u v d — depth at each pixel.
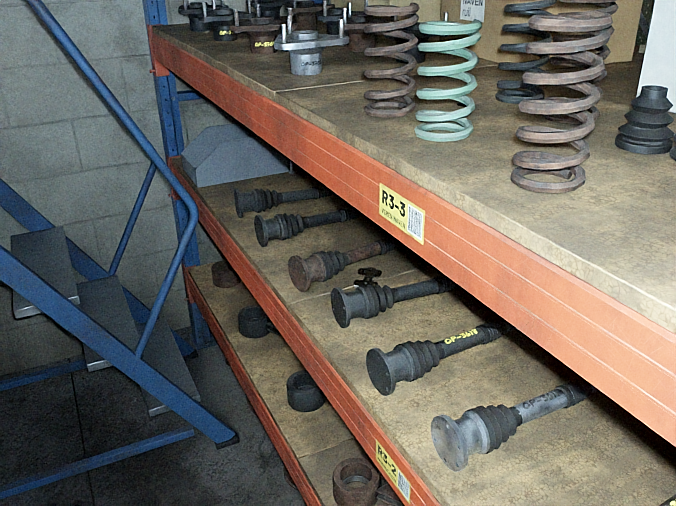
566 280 0.605
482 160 0.843
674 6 1.006
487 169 0.811
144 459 2.263
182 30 2.096
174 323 2.995
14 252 2.117
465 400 1.154
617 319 0.557
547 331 0.646
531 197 0.723
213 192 2.117
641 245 0.608
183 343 2.757
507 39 1.428
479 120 1.024
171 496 2.111
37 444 2.337
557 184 0.713
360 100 1.160
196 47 1.761
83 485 2.158
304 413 1.857
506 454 1.032
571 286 0.600
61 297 1.804
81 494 2.123
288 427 1.805
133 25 2.380
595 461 1.014
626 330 0.550
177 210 2.569
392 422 1.105
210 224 2.037
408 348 1.168
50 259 2.066
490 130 0.971
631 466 1.003
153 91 2.513
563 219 0.666
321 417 1.841
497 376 1.215
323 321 1.398
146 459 2.263
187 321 3.023
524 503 0.942
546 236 0.630
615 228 0.644
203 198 2.072
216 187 2.158
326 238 1.781
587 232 0.637
